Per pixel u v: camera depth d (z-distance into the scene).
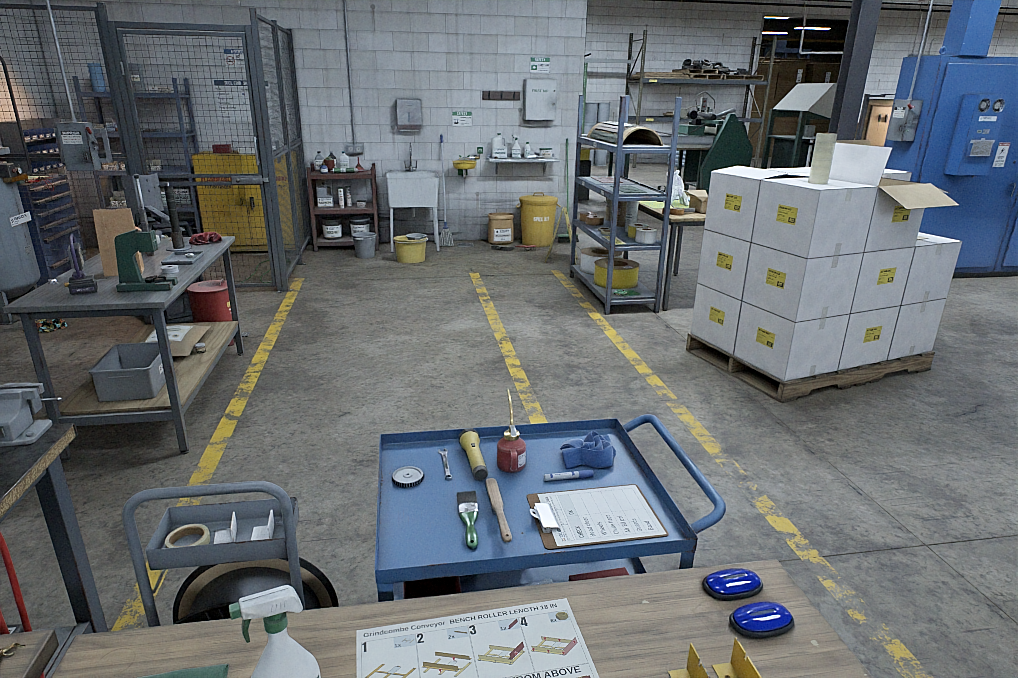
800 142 9.531
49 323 5.126
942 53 6.077
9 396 1.827
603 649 1.196
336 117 7.583
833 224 3.750
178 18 6.964
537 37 7.626
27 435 1.813
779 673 1.152
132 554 1.458
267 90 5.742
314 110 7.517
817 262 3.808
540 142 8.078
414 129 7.705
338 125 7.619
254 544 1.532
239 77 7.265
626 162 10.422
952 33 6.089
